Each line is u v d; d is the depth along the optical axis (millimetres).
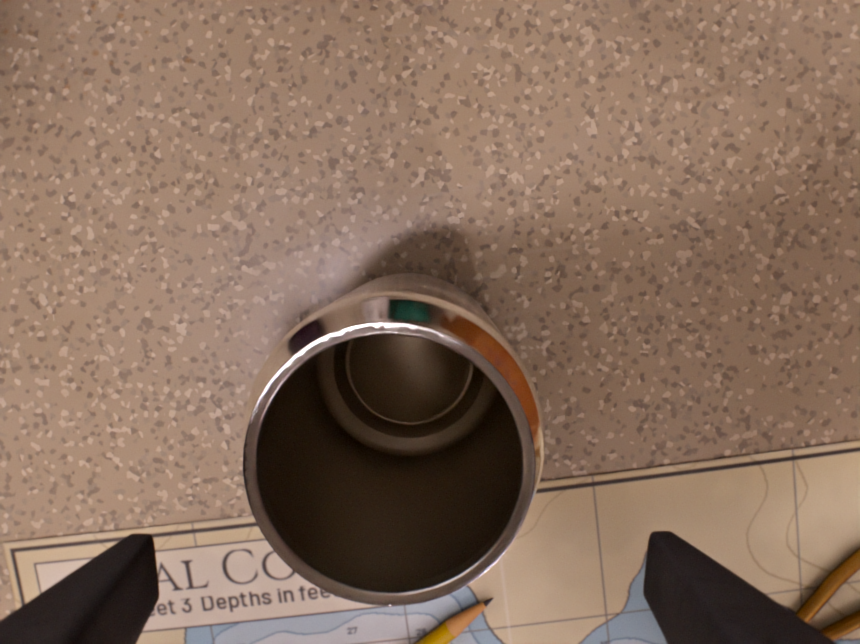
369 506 199
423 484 220
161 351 257
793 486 259
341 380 255
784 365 255
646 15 243
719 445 259
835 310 253
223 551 264
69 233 253
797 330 254
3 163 251
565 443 259
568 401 257
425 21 244
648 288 253
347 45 245
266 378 145
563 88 246
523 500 136
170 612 267
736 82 245
